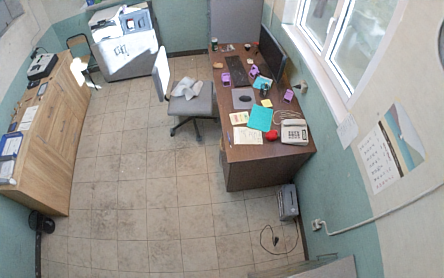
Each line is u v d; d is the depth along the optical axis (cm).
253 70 191.8
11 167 132.2
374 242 83.6
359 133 100.3
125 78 303.4
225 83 190.9
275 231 194.0
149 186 221.5
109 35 232.9
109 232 194.5
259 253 183.7
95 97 291.7
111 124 264.4
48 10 202.4
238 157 153.5
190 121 262.8
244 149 156.6
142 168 232.3
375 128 86.1
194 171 229.7
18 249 138.1
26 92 183.3
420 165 56.6
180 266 179.0
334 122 126.6
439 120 45.0
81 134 258.0
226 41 260.5
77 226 195.4
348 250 108.0
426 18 38.9
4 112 150.4
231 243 190.2
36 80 192.5
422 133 55.0
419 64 50.5
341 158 121.6
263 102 177.6
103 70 277.3
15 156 137.1
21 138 148.9
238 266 178.0
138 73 294.9
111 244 187.9
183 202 212.5
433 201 47.5
